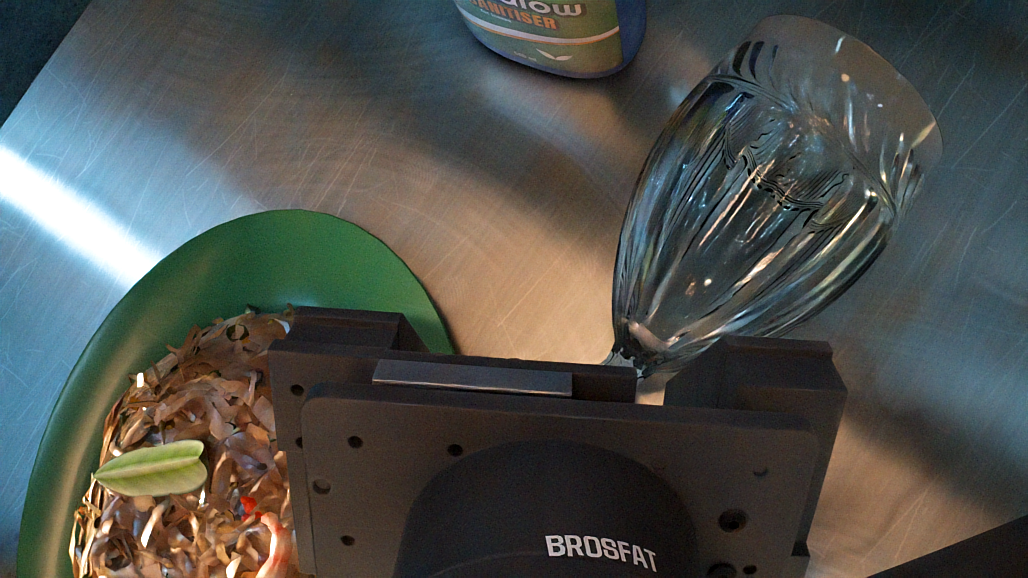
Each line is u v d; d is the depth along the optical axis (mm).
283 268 355
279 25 402
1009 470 297
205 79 405
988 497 297
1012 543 90
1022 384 302
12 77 1594
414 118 376
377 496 174
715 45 355
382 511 176
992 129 324
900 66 337
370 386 168
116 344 362
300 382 182
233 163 391
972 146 324
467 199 363
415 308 336
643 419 161
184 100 405
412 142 374
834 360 319
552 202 355
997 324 309
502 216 358
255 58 401
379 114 380
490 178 363
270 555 302
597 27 316
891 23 342
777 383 181
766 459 163
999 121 324
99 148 410
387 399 165
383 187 372
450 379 172
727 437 161
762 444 161
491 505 149
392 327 196
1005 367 305
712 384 205
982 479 298
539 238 353
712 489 167
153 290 362
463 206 363
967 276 315
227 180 390
